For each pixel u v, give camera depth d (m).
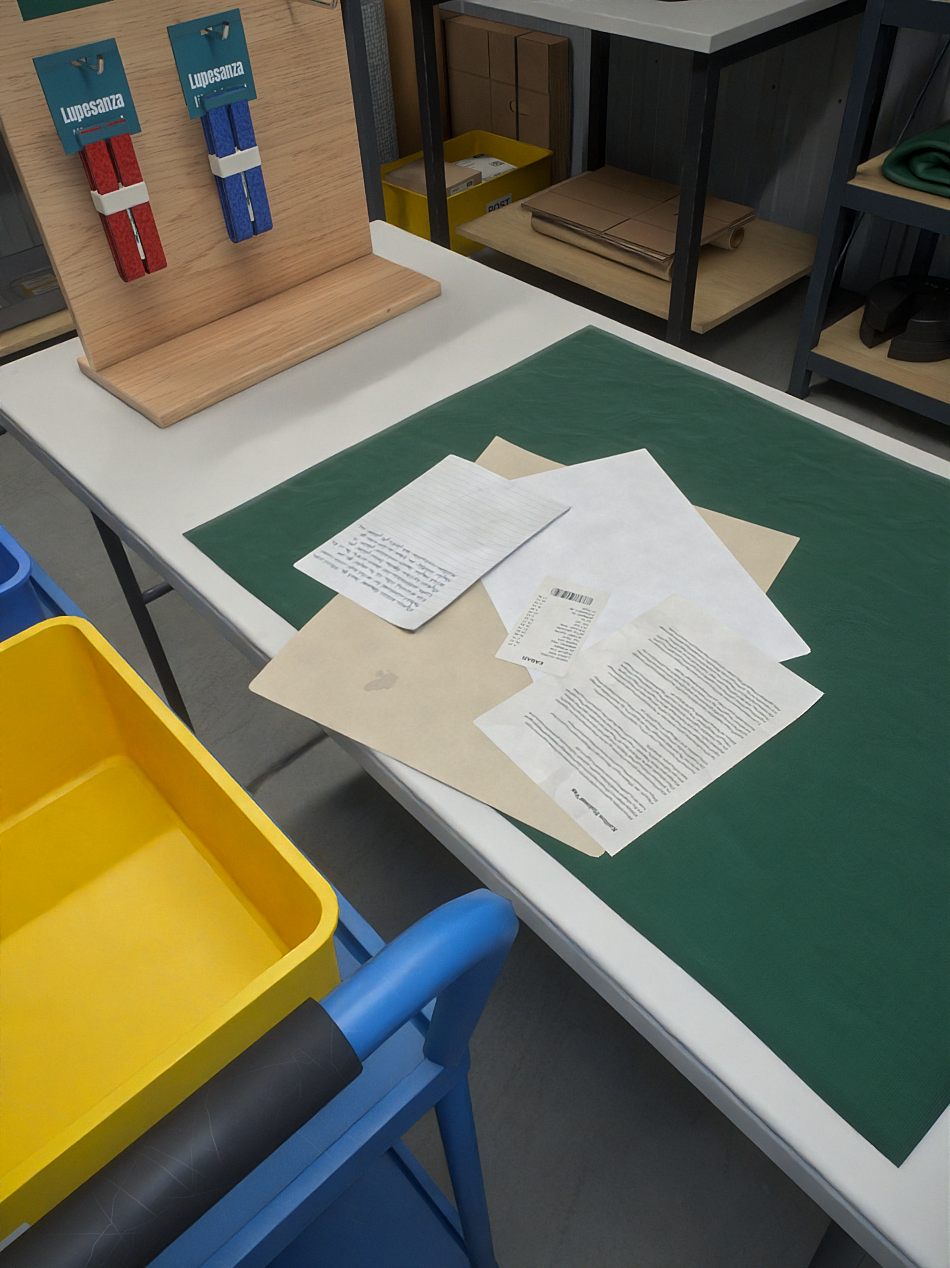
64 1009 0.611
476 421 0.995
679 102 2.816
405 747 0.696
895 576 0.796
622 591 0.800
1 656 0.649
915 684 0.713
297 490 0.926
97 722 0.725
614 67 2.915
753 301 2.384
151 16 0.942
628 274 2.505
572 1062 1.259
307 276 1.207
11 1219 0.435
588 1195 1.151
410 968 0.333
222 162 0.996
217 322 1.146
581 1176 1.165
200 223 1.076
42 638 0.663
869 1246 0.495
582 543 0.846
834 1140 0.501
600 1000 1.315
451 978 0.342
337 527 0.883
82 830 0.706
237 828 0.576
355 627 0.786
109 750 0.746
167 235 1.057
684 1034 0.543
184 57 0.931
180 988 0.616
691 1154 1.176
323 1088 0.312
